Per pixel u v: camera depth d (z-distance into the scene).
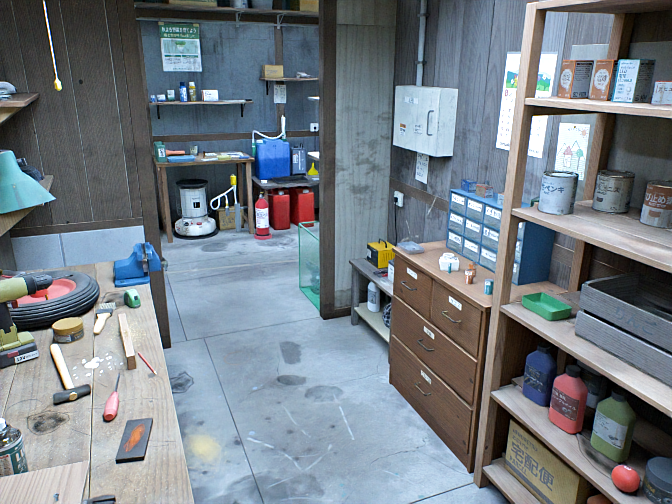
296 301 4.001
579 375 1.852
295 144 5.967
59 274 2.034
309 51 5.717
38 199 1.413
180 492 1.121
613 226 1.678
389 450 2.479
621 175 1.793
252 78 5.575
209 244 5.226
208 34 5.289
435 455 2.452
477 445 2.239
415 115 2.959
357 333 3.538
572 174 1.805
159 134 5.398
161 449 1.243
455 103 2.786
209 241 5.312
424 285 2.493
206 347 3.350
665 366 1.503
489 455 2.226
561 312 1.874
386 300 3.708
